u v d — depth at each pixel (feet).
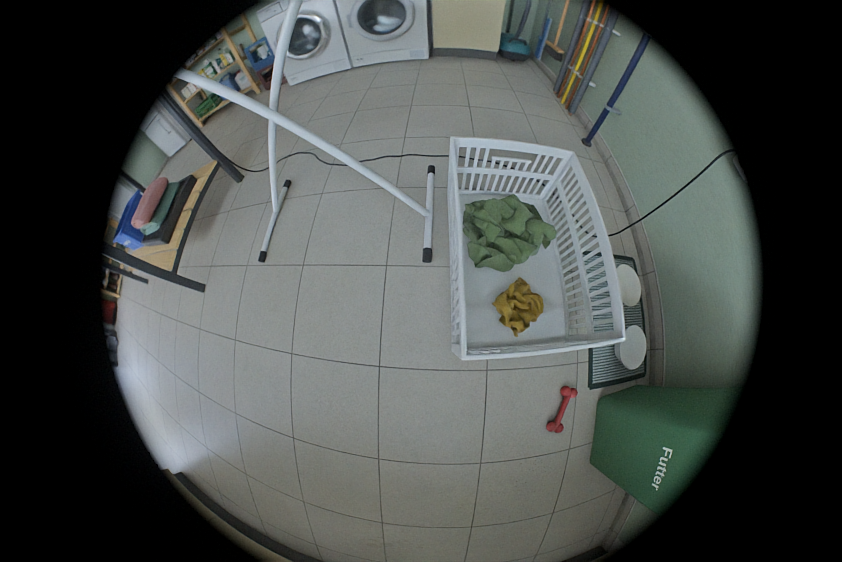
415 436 1.682
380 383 1.827
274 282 2.118
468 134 2.638
